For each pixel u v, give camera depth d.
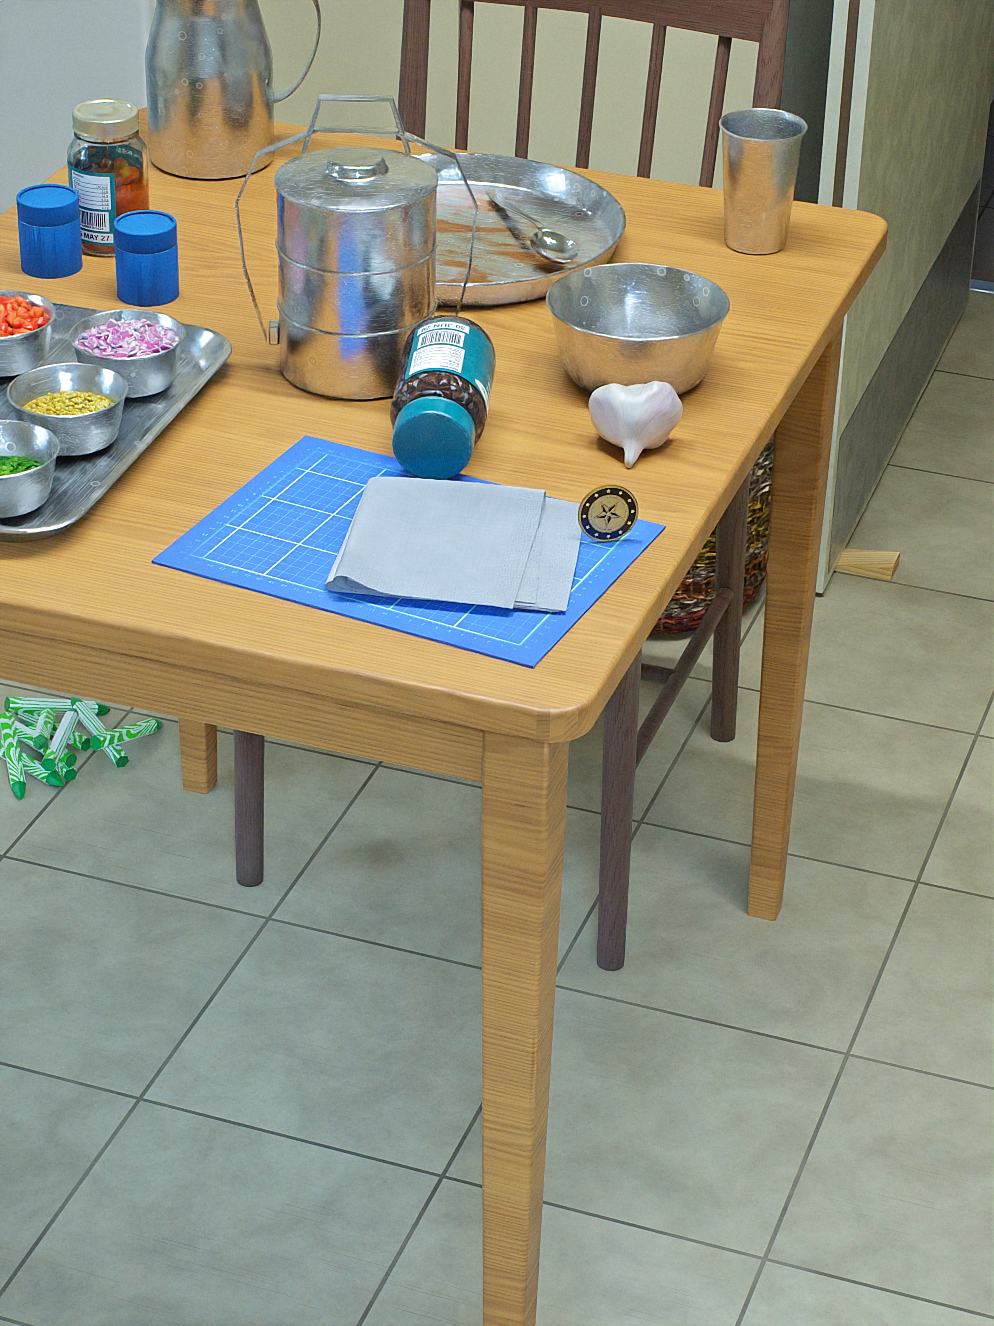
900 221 3.585
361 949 2.944
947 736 3.298
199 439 2.253
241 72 2.642
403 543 2.097
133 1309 2.509
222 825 3.124
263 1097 2.748
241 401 2.309
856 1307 2.527
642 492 2.193
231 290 2.485
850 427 3.511
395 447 2.181
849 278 2.530
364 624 2.023
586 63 2.951
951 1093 2.772
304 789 3.185
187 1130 2.707
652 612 2.059
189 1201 2.625
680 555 2.115
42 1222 2.599
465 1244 2.585
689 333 2.385
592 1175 2.665
